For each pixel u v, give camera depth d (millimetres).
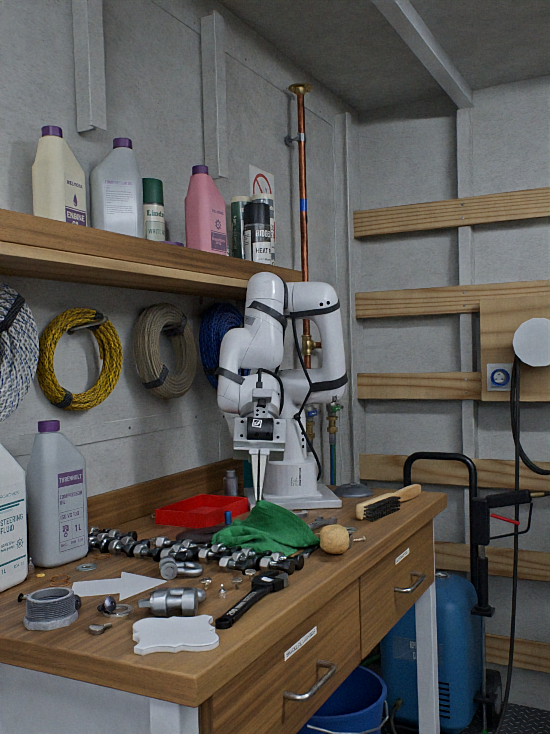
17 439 1259
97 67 1379
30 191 1299
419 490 1667
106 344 1398
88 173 1433
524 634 2539
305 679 1051
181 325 1558
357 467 2550
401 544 1456
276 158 2153
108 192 1295
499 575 2483
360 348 2751
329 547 1197
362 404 2761
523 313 2354
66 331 1367
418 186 2663
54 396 1309
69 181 1251
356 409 2550
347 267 2541
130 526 1453
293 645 1017
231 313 1806
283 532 1276
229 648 840
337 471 2533
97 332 1385
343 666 1178
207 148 1795
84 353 1413
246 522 1330
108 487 1470
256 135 2046
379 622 1333
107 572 1149
